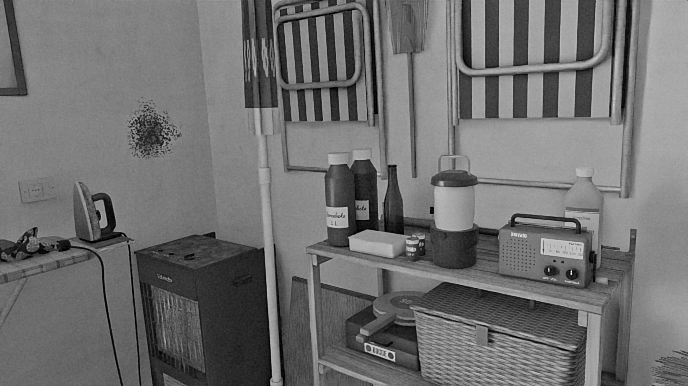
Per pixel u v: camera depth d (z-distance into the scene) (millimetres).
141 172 2071
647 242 1264
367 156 1493
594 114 1249
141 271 2031
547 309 1261
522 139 1417
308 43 1784
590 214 1141
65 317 1876
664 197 1224
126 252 2047
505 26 1342
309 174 1964
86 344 1947
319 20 1732
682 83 1162
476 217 1547
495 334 1190
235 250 1981
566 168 1356
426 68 1566
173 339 2048
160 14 2083
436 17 1516
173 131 2173
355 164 1503
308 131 1928
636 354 1326
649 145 1225
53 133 1793
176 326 2003
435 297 1369
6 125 1676
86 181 1898
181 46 2172
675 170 1200
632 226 1279
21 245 1473
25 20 1696
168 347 2074
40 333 1811
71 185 1856
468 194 1192
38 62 1737
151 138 2094
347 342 1557
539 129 1382
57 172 1814
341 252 1395
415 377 1389
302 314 2063
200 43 2246
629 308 1273
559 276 1081
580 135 1319
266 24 1501
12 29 1653
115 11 1934
